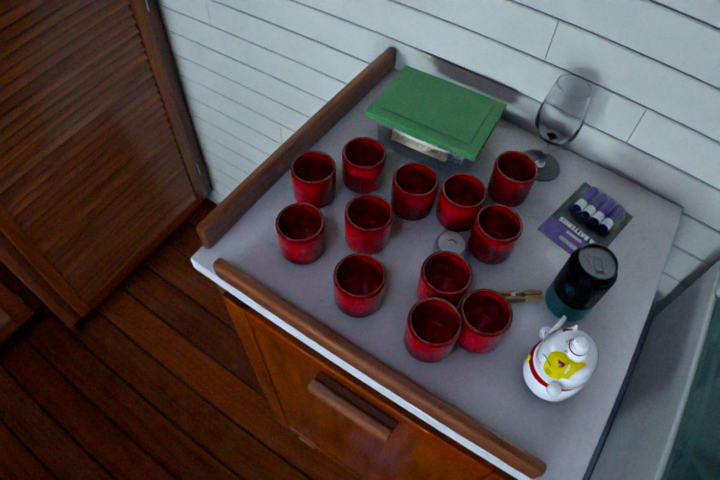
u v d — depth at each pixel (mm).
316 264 653
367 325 607
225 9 1015
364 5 810
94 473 1288
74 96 1051
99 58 1053
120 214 1365
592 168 753
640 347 821
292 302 622
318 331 569
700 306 663
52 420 1363
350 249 666
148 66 1186
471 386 567
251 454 1334
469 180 670
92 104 1105
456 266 611
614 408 776
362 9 819
